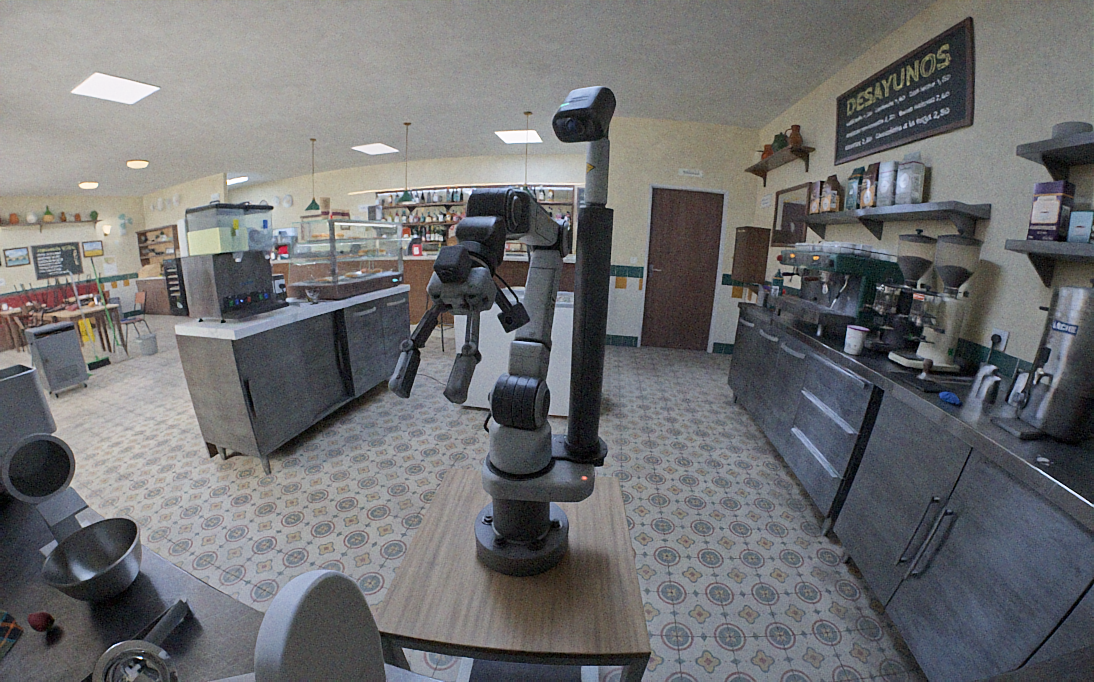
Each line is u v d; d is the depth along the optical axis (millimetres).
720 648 1032
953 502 768
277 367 1820
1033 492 525
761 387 2382
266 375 1741
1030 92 759
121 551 296
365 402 2834
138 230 5883
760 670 932
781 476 2023
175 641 235
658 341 4735
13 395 208
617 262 4467
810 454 1621
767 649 1003
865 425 1282
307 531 1449
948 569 727
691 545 1532
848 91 1980
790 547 1467
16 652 145
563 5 1865
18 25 764
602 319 531
